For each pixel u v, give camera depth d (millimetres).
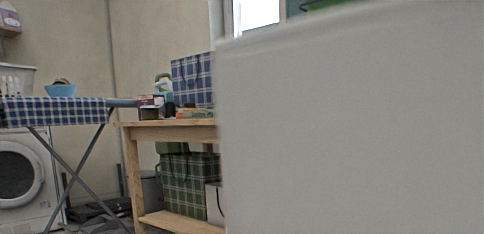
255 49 419
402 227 339
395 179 334
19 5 2730
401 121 321
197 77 1897
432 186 313
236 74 447
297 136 401
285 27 385
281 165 425
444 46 285
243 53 432
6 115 1516
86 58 3121
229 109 467
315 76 371
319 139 382
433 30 288
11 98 1524
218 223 1747
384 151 336
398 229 342
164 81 2191
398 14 305
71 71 3047
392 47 314
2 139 2287
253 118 441
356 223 371
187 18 2474
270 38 401
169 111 1950
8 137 2310
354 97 347
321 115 375
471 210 296
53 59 2930
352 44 338
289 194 425
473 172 289
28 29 2779
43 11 2834
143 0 2796
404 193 331
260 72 420
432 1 284
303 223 419
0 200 2291
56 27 2912
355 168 360
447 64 287
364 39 329
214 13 2352
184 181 1892
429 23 289
